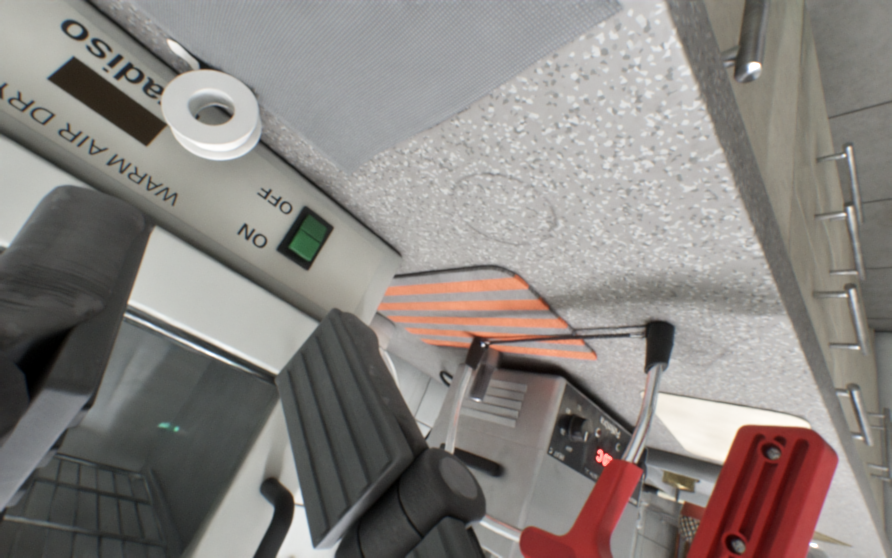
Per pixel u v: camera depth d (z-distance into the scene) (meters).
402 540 0.065
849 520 0.569
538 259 0.292
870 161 1.033
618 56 0.149
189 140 0.227
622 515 0.539
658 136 0.171
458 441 0.511
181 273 0.239
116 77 0.240
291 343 0.279
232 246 0.276
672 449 0.607
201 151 0.241
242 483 0.254
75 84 0.228
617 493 0.260
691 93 0.151
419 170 0.255
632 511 0.559
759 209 0.205
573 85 0.166
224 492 0.252
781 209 0.460
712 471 0.581
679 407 0.435
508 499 0.423
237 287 0.259
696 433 0.490
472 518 0.064
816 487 0.193
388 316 0.554
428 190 0.270
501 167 0.224
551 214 0.243
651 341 0.296
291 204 0.305
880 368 1.489
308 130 0.262
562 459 0.453
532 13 0.147
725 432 0.448
